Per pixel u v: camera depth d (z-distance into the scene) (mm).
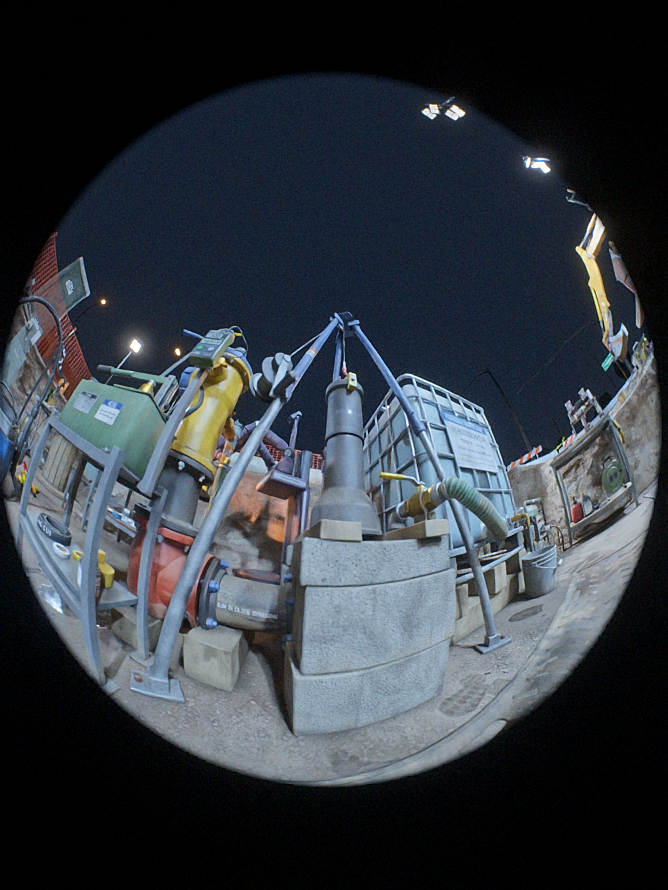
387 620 262
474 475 850
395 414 1190
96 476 658
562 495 744
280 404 662
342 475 715
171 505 457
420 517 583
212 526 350
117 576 358
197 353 456
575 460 820
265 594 434
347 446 789
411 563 346
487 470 892
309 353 928
